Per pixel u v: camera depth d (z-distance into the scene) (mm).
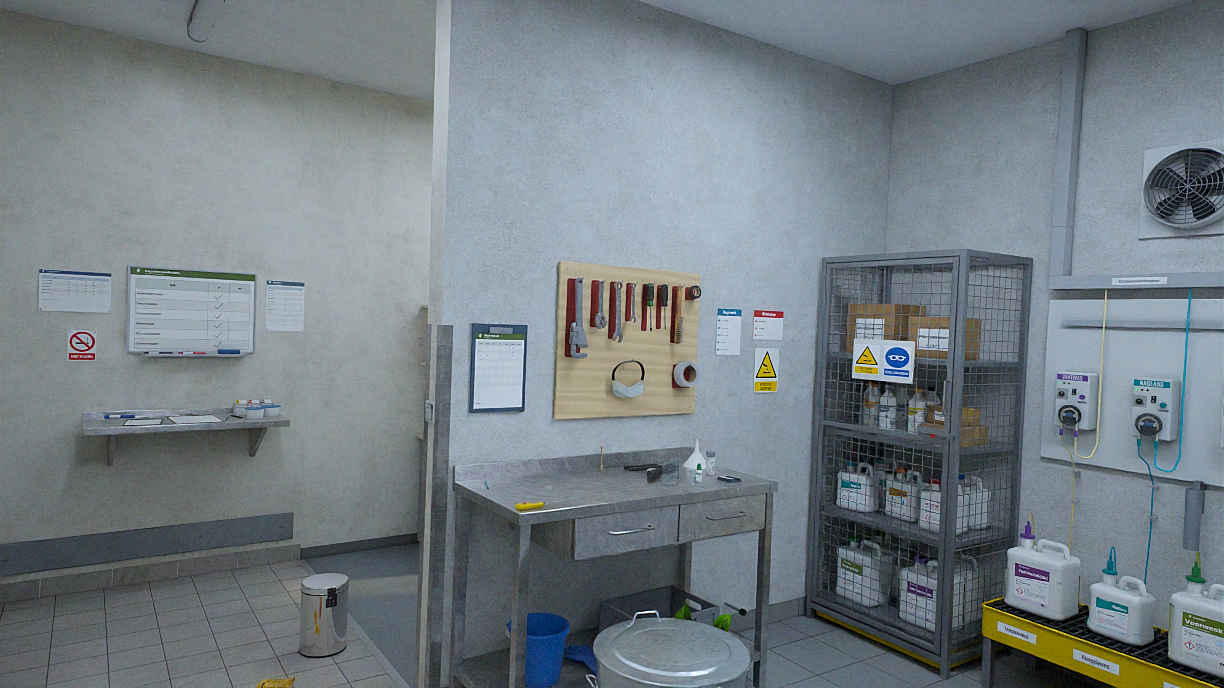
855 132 4190
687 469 3356
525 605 2527
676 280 3507
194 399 4359
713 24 3571
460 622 2938
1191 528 3092
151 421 4007
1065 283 3508
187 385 4336
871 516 3891
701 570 3706
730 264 3720
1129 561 3358
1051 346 3605
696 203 3581
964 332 3405
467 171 2932
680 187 3522
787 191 3917
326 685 3164
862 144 4227
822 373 4026
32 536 3989
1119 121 3417
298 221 4621
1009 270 3796
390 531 5029
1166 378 3233
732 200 3707
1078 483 3526
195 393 4360
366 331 4878
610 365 3322
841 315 3946
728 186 3688
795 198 3952
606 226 3302
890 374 3684
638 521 2776
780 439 3975
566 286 3178
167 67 4218
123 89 4112
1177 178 3157
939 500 3610
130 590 4144
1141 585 3041
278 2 3547
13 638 3539
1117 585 3152
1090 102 3515
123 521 4201
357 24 3763
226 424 4073
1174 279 3169
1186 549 3105
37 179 3930
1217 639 2781
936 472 4100
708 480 3138
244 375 4495
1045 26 3489
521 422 3114
